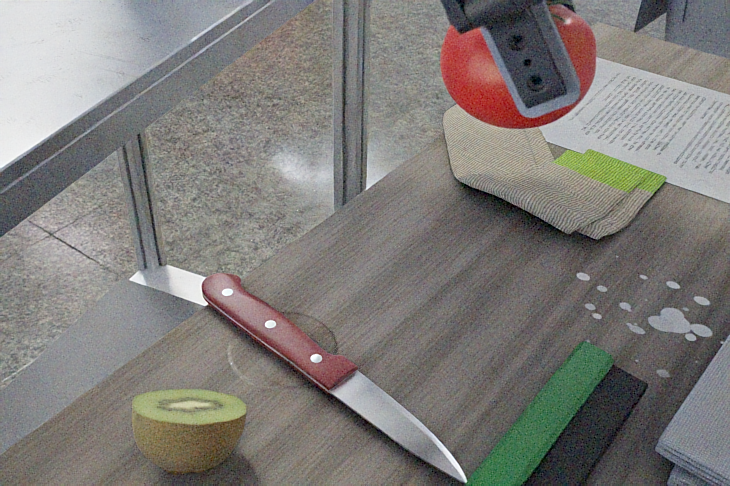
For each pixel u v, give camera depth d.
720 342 0.533
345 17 1.167
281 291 0.564
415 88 2.585
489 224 0.627
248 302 0.539
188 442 0.417
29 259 1.910
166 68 0.779
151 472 0.448
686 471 0.441
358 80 1.209
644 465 0.457
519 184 0.636
